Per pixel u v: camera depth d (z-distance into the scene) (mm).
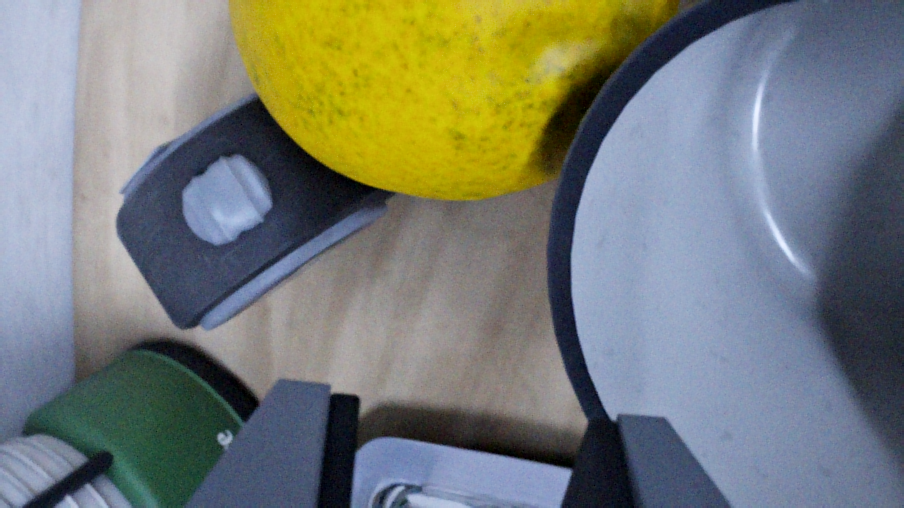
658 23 132
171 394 299
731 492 140
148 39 276
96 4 284
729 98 181
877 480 143
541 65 135
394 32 133
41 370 367
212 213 188
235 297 203
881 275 183
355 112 144
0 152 294
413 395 273
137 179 205
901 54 163
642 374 144
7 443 290
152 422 288
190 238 195
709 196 177
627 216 143
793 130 182
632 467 59
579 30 133
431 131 141
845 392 167
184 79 274
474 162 145
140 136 296
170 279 203
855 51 168
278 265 201
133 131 297
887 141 172
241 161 189
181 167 192
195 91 274
